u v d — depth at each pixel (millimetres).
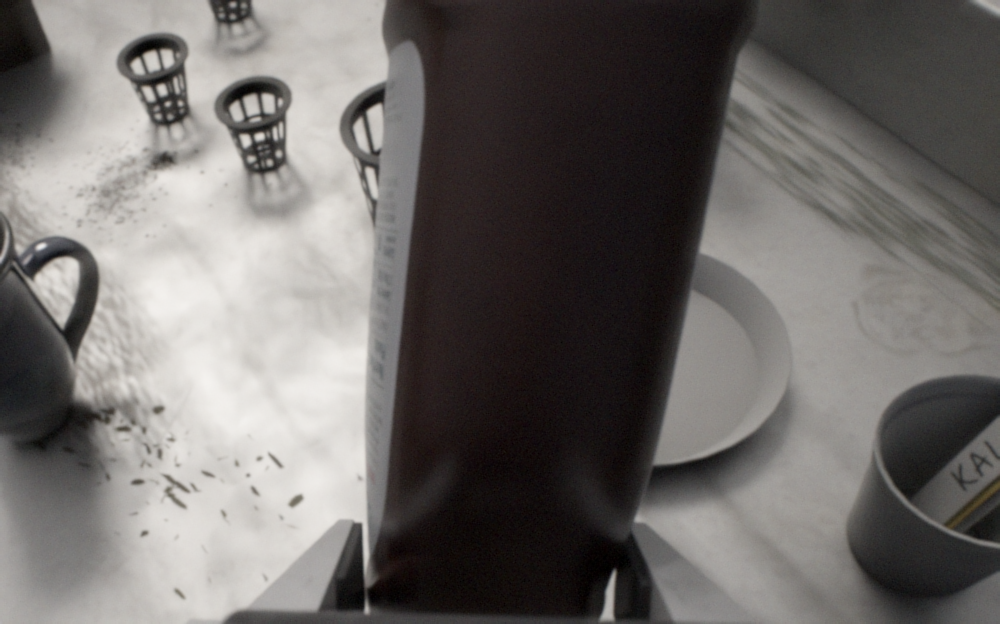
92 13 853
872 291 569
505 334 159
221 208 696
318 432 580
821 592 481
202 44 803
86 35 837
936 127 599
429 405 169
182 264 672
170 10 836
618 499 171
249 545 547
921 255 575
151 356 633
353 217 670
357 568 206
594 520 172
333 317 625
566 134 148
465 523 174
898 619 468
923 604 470
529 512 169
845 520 498
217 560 545
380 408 186
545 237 153
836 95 657
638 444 167
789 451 524
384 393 183
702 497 518
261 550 544
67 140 765
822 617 474
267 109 746
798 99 660
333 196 684
